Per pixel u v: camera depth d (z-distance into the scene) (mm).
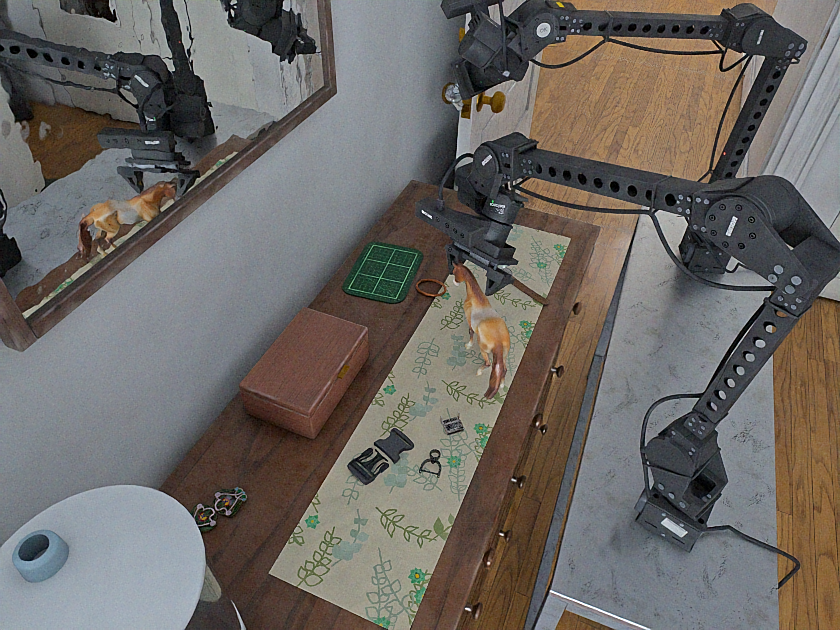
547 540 1592
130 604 511
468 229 912
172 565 537
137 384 880
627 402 1178
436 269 1299
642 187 774
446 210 955
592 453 1094
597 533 987
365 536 872
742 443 1116
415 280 1272
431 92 1635
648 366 1245
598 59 4216
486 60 1079
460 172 1042
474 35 1047
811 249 665
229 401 1130
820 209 2264
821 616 1598
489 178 962
